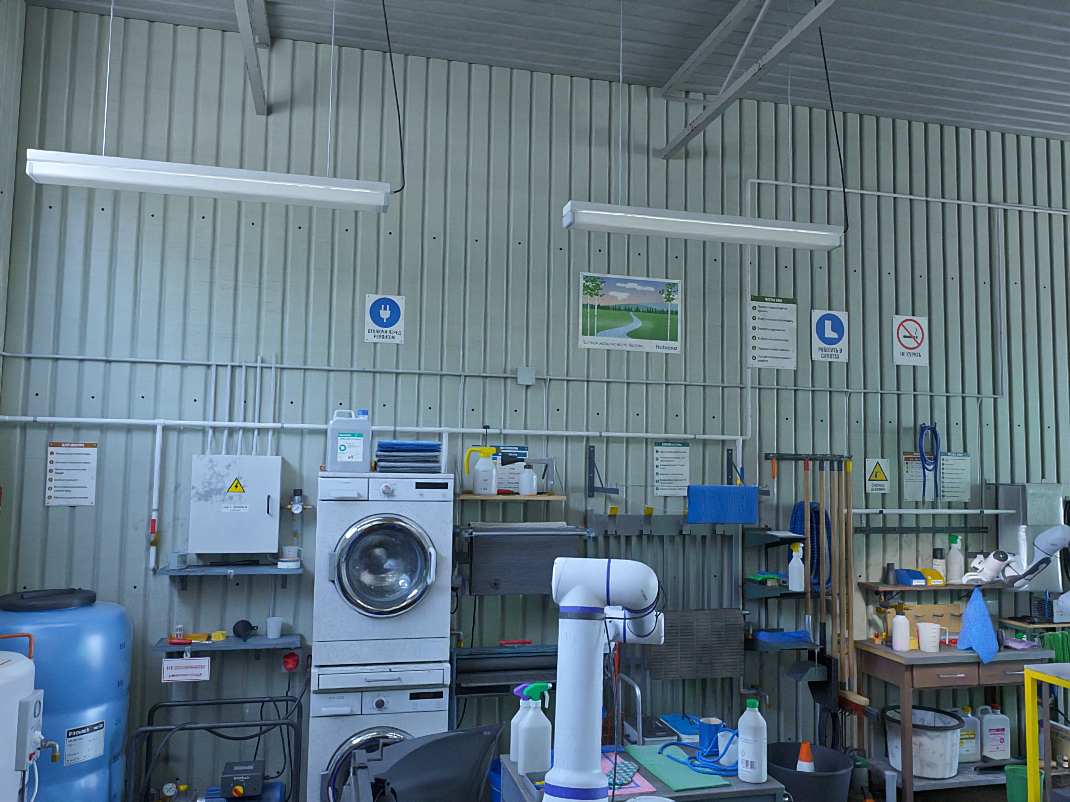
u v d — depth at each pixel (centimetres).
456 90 451.3
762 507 477.2
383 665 370.9
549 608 442.8
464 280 446.0
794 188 497.6
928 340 512.5
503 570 403.5
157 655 396.6
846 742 478.7
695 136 443.5
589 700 207.8
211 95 420.8
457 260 444.8
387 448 387.7
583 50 438.5
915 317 509.5
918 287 512.1
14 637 311.4
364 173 436.3
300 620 413.1
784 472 481.6
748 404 474.0
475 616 433.6
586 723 206.2
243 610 407.1
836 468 489.8
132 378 403.8
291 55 431.9
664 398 467.8
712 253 480.6
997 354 522.3
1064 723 516.1
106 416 399.7
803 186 492.8
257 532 397.4
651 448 463.3
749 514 427.0
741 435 478.1
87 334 399.3
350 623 367.1
